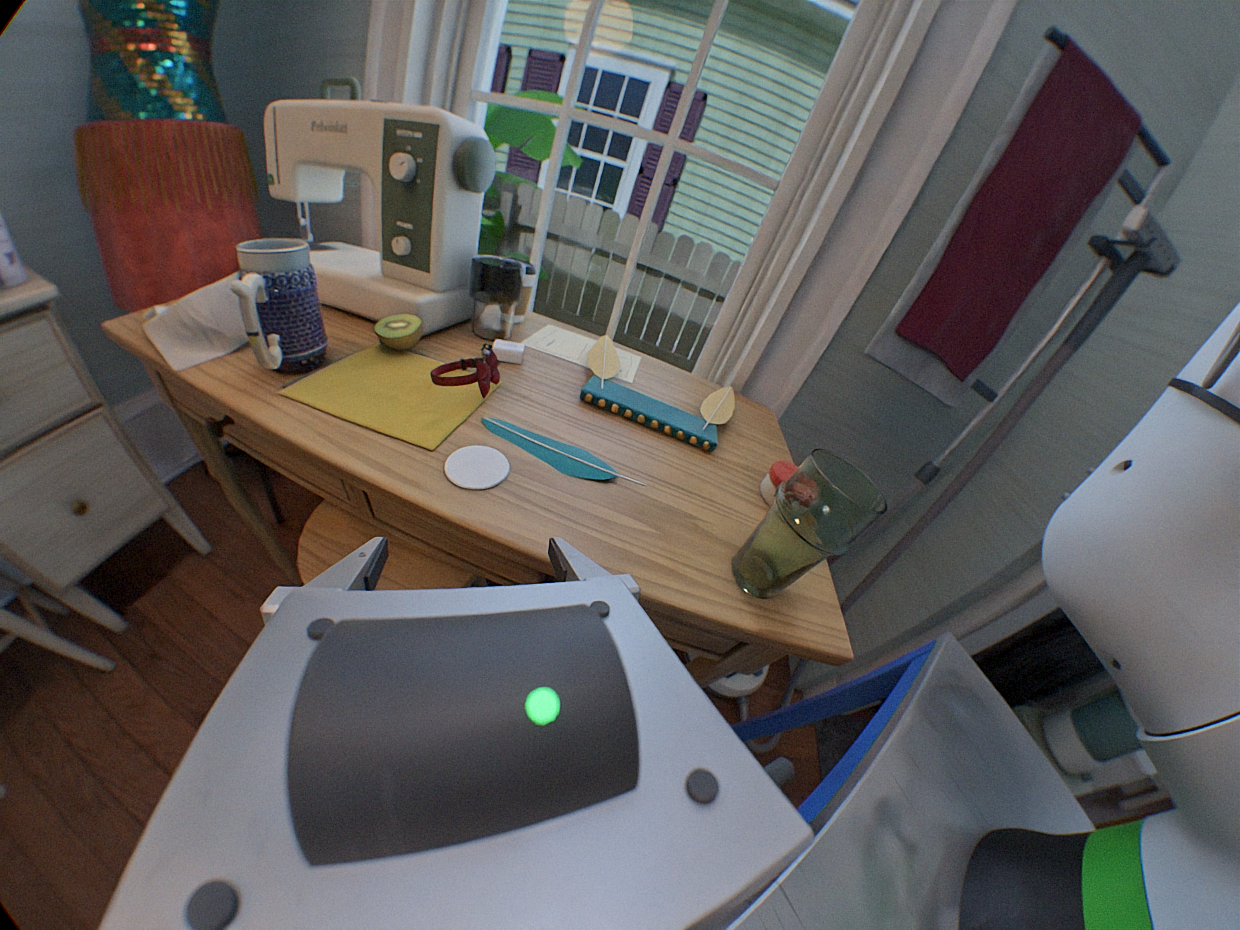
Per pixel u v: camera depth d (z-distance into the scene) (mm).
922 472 563
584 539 258
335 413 257
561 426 363
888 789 139
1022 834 103
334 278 361
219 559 616
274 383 255
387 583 410
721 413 491
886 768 149
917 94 315
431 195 313
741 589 271
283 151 280
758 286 608
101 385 425
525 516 255
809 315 573
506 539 234
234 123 445
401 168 283
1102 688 657
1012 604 488
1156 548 72
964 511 625
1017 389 545
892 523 838
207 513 673
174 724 348
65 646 238
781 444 537
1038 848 87
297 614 57
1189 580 58
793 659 1011
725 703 860
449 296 420
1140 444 87
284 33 330
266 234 640
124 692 319
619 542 267
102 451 314
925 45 266
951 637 258
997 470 569
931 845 115
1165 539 69
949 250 344
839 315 553
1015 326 370
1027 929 57
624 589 101
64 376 225
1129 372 326
